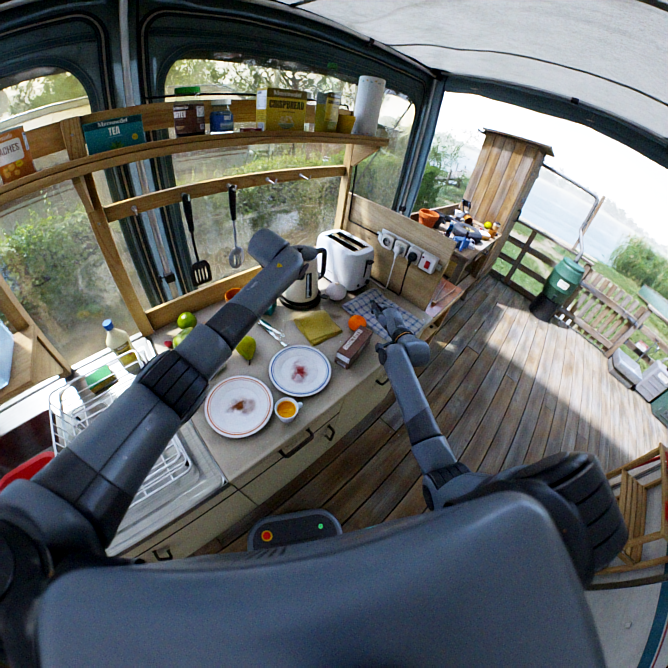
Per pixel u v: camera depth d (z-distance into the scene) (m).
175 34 0.386
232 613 0.061
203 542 0.841
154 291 0.836
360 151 0.927
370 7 0.443
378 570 0.081
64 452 0.147
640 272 6.878
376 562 0.086
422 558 0.084
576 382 1.995
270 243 0.498
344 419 1.088
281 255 0.494
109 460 0.165
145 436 0.212
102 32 0.273
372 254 1.064
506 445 1.506
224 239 3.145
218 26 0.434
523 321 2.610
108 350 0.731
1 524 0.066
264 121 0.579
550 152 1.731
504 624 0.055
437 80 1.056
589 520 0.108
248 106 0.615
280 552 0.148
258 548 0.827
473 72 0.866
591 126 0.637
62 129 0.317
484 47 0.517
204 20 0.401
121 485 0.163
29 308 1.836
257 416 0.672
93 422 0.190
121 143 0.375
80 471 0.139
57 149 0.351
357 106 0.757
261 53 0.562
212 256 3.168
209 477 0.536
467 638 0.054
